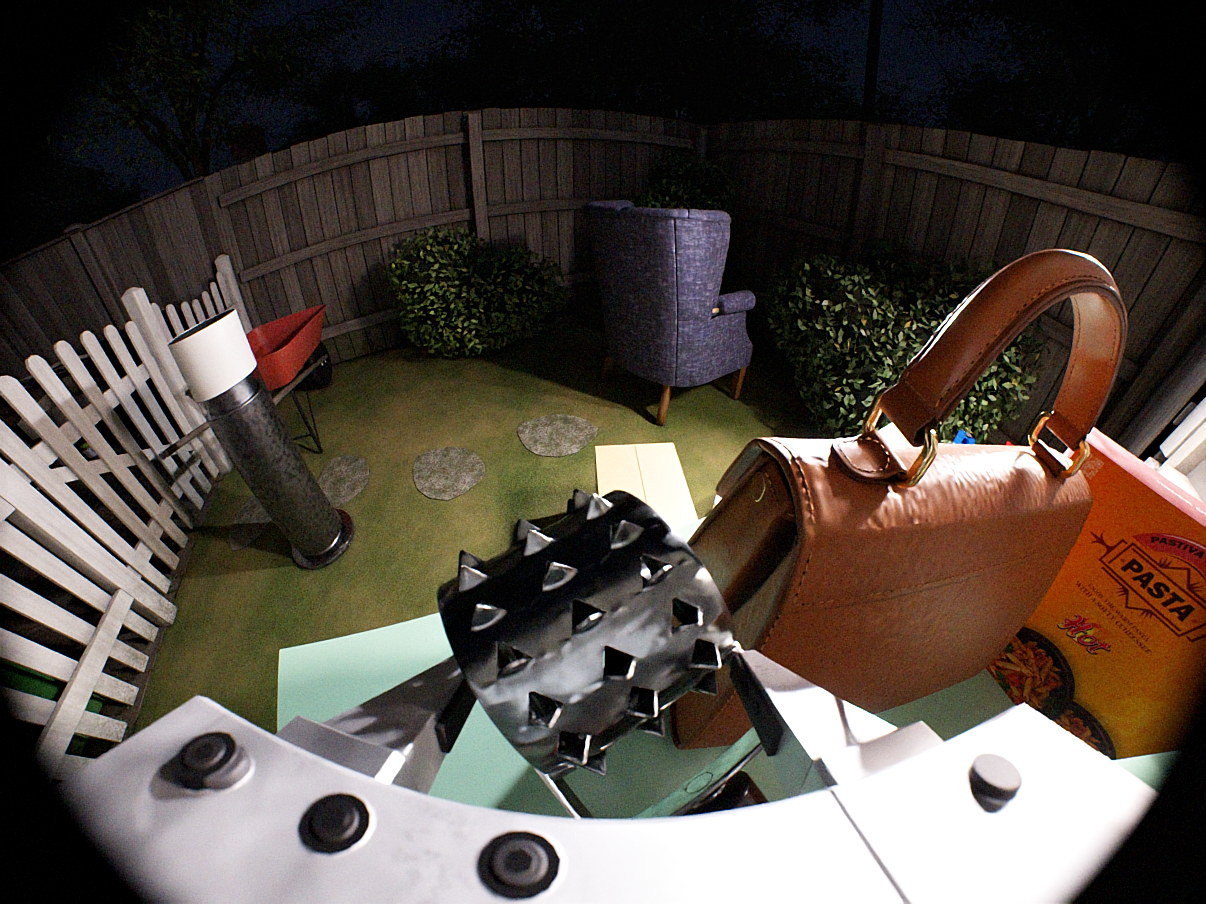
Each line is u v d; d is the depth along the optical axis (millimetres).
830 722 50
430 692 63
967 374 81
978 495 105
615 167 2534
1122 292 549
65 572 388
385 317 2456
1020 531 103
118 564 579
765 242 2504
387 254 2222
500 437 1758
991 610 123
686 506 1022
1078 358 84
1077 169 539
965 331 80
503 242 2575
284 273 1883
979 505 103
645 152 2533
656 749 191
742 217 2569
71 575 405
